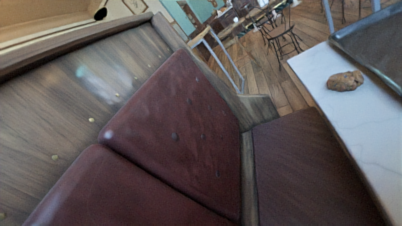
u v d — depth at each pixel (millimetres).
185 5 5753
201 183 380
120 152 262
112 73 354
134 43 457
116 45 394
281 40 2474
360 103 286
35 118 207
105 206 197
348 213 361
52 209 153
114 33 401
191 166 374
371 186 198
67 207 163
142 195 247
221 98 727
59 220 152
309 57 503
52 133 220
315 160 513
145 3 3979
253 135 802
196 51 4536
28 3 2498
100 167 211
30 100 209
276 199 513
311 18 2313
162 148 322
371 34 376
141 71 439
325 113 329
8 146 173
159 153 310
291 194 492
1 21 2309
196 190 358
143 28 525
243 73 2544
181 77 497
